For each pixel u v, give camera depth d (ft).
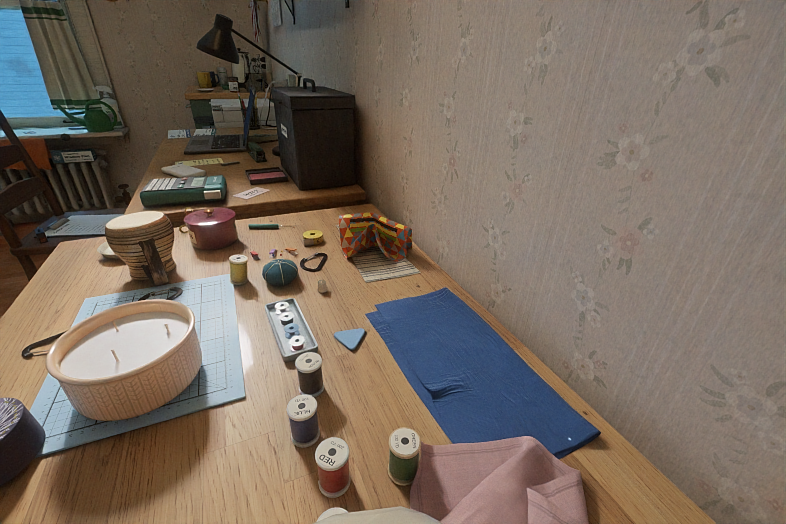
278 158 4.506
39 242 4.568
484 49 1.792
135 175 9.120
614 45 1.217
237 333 1.738
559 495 1.104
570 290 1.561
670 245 1.164
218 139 5.157
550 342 1.722
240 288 2.091
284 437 1.286
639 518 1.086
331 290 2.096
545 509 1.023
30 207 8.020
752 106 0.929
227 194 3.321
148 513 1.064
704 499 1.202
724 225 1.025
